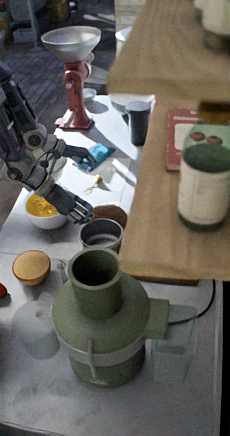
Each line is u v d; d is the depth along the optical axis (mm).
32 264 1026
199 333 939
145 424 784
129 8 2872
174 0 555
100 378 802
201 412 795
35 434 795
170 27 441
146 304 751
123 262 521
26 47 5156
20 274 1023
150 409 808
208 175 473
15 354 916
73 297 746
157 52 374
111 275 741
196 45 389
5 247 1177
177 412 799
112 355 705
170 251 527
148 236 549
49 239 1193
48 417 801
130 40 406
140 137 1515
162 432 769
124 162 1466
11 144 896
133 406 815
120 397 831
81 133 1636
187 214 535
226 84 323
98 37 1377
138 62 355
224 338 1008
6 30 5481
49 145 1228
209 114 431
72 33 1497
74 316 717
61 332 716
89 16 6227
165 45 390
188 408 804
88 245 1071
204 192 493
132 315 717
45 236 1203
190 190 504
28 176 962
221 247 528
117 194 1332
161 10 506
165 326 723
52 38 1468
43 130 1225
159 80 332
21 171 945
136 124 1475
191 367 875
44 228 1189
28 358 908
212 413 781
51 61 4664
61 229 1223
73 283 657
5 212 2620
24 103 1141
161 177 645
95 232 1181
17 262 1049
